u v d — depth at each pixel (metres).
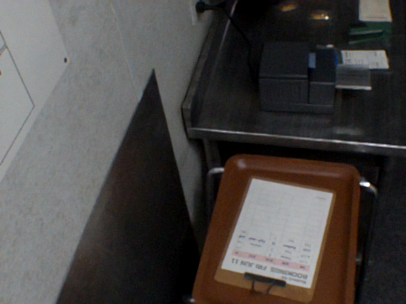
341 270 1.169
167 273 1.422
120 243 1.065
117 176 1.020
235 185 1.372
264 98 1.399
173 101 1.344
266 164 1.393
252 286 1.156
